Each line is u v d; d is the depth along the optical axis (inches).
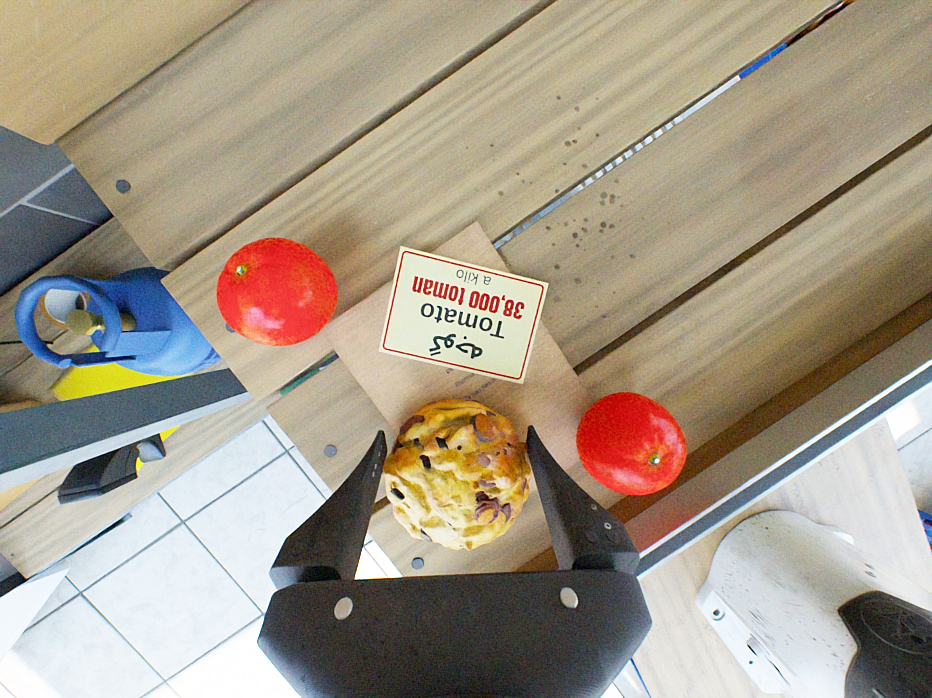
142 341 18.75
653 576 13.07
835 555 11.06
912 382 7.14
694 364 8.34
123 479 23.28
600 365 8.22
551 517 5.67
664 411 6.59
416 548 8.47
